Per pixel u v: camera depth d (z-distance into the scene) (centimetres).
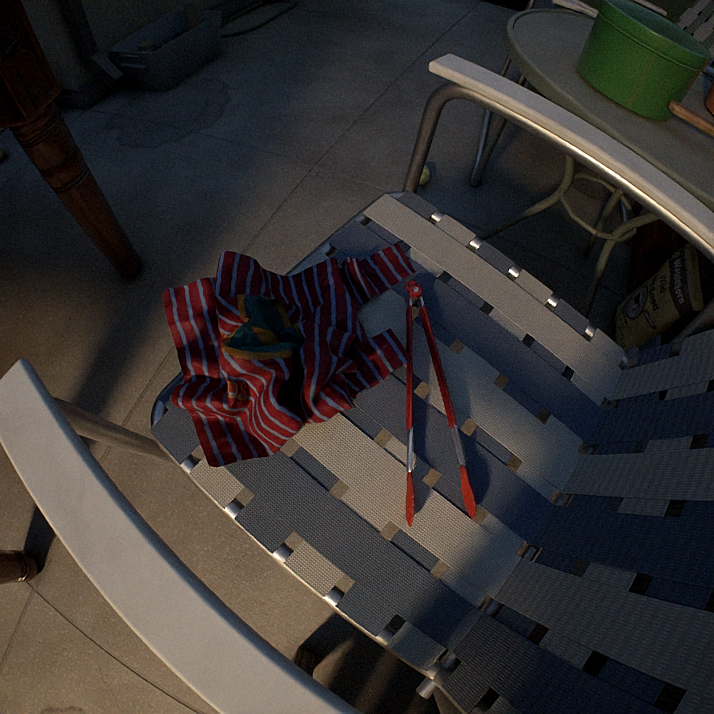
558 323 49.4
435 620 34.7
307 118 127.8
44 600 62.2
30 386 20.5
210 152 118.7
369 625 34.3
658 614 20.0
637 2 78.4
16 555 59.2
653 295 79.3
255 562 71.1
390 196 55.2
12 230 103.8
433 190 114.5
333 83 139.3
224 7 166.3
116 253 85.5
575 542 33.0
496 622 32.6
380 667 63.3
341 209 109.2
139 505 73.8
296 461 40.3
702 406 30.5
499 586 36.4
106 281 96.2
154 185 111.8
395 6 184.9
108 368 86.1
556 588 30.3
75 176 63.2
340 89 137.3
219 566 70.2
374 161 118.8
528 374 46.1
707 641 15.2
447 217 54.8
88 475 18.7
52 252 100.0
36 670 54.4
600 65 37.5
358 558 36.8
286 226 105.7
